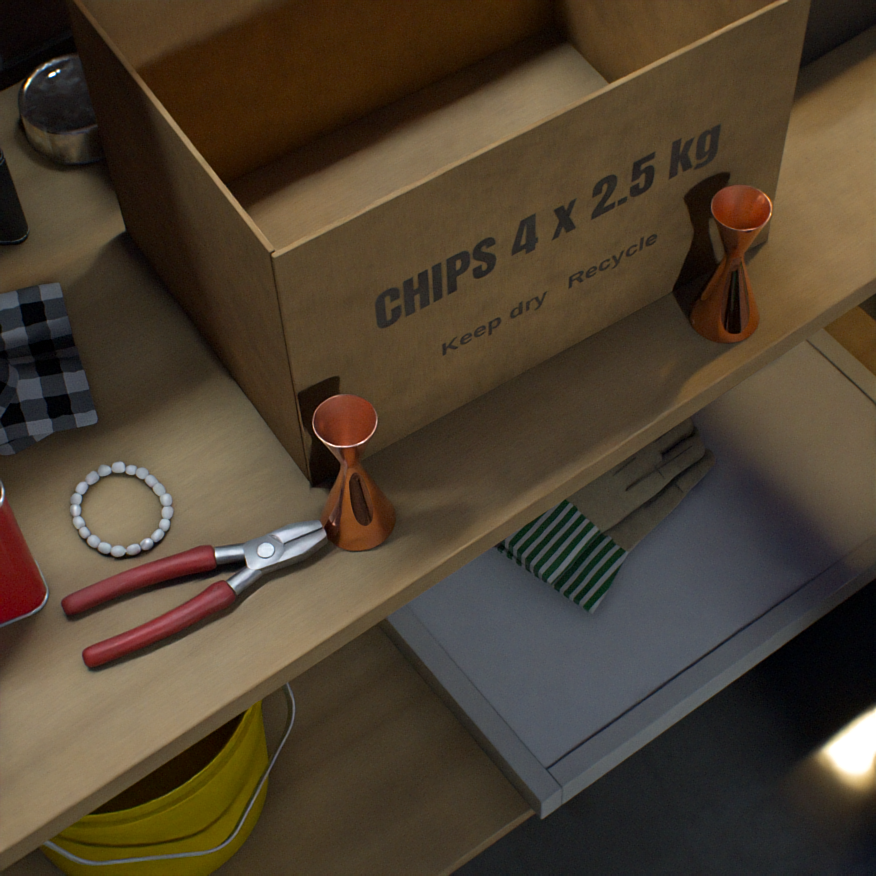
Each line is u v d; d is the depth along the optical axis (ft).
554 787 5.861
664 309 4.361
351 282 3.636
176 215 3.975
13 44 4.743
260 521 4.087
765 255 4.437
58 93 4.656
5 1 4.627
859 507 6.383
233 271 3.772
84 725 3.837
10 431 4.174
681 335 4.319
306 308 3.616
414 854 5.911
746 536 6.337
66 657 3.923
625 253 4.137
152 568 3.980
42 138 4.617
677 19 4.290
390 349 3.891
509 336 4.122
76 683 3.889
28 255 4.517
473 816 5.973
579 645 6.136
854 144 4.617
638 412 4.207
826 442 6.531
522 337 4.157
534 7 4.775
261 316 3.753
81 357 4.345
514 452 4.161
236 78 4.356
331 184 4.604
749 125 4.030
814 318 4.339
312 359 3.757
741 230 3.982
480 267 3.849
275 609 3.968
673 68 3.709
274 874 5.891
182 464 4.174
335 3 4.355
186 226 3.944
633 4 4.436
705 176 4.084
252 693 3.890
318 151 4.665
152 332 4.377
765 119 4.048
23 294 4.405
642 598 6.222
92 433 4.228
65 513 4.116
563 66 4.794
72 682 3.891
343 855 5.917
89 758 3.796
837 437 6.540
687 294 4.383
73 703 3.864
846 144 4.618
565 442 4.171
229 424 4.228
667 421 4.229
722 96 3.885
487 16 4.697
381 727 6.152
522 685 6.065
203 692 3.868
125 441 4.213
